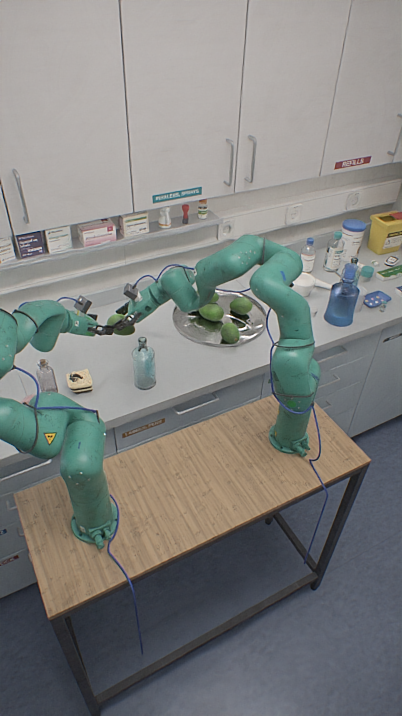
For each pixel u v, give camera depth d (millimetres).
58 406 1072
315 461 1458
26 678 1767
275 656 1840
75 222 1393
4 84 1115
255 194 2059
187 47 1256
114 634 1885
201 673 1792
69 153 1273
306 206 2167
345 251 2296
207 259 1294
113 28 1152
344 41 1462
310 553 2155
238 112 1431
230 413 1598
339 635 1902
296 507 2329
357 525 2265
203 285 1333
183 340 1839
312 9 1354
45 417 1043
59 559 1210
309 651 1856
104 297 1977
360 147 1734
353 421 2430
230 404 1838
